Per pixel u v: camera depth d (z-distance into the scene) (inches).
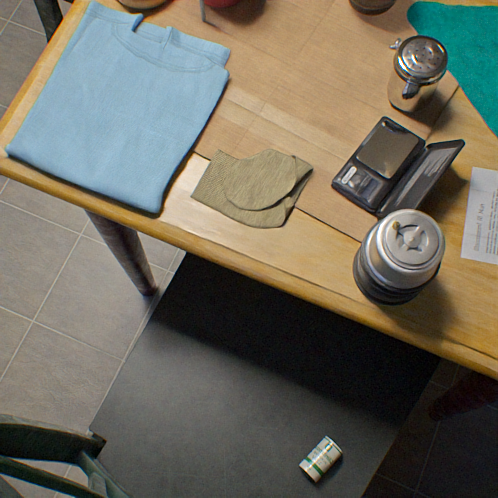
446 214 36.25
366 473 43.34
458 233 35.90
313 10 40.19
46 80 39.13
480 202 36.42
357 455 43.69
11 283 66.72
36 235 68.26
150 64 38.76
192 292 47.20
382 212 35.85
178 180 37.06
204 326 46.44
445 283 35.06
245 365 45.57
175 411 44.68
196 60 38.90
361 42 39.46
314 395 44.90
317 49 39.35
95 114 37.82
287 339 46.09
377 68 38.90
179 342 46.11
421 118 37.86
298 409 44.63
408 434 61.78
